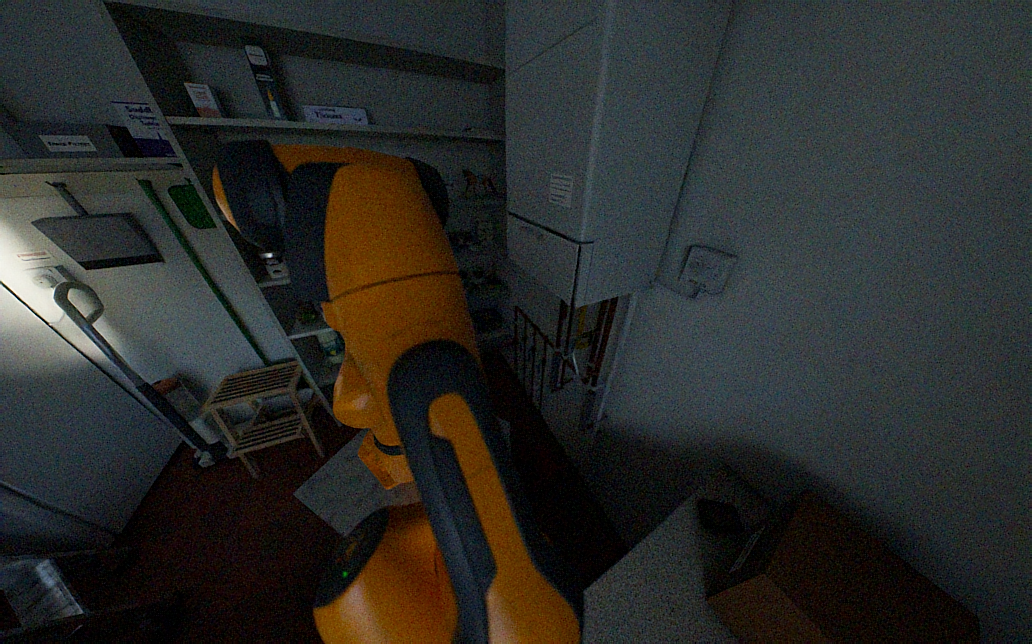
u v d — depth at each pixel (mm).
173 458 1327
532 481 1366
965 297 280
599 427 1122
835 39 323
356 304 171
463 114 1354
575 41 388
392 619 168
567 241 539
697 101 467
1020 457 264
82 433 966
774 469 520
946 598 280
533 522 159
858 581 297
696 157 530
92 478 961
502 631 132
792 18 353
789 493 501
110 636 700
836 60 327
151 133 809
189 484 1225
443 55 973
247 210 188
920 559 349
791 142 392
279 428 1280
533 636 135
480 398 161
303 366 1297
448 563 134
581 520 1216
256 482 1265
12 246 821
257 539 1064
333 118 980
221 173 181
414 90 1203
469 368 165
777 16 366
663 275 674
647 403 828
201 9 654
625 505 1066
